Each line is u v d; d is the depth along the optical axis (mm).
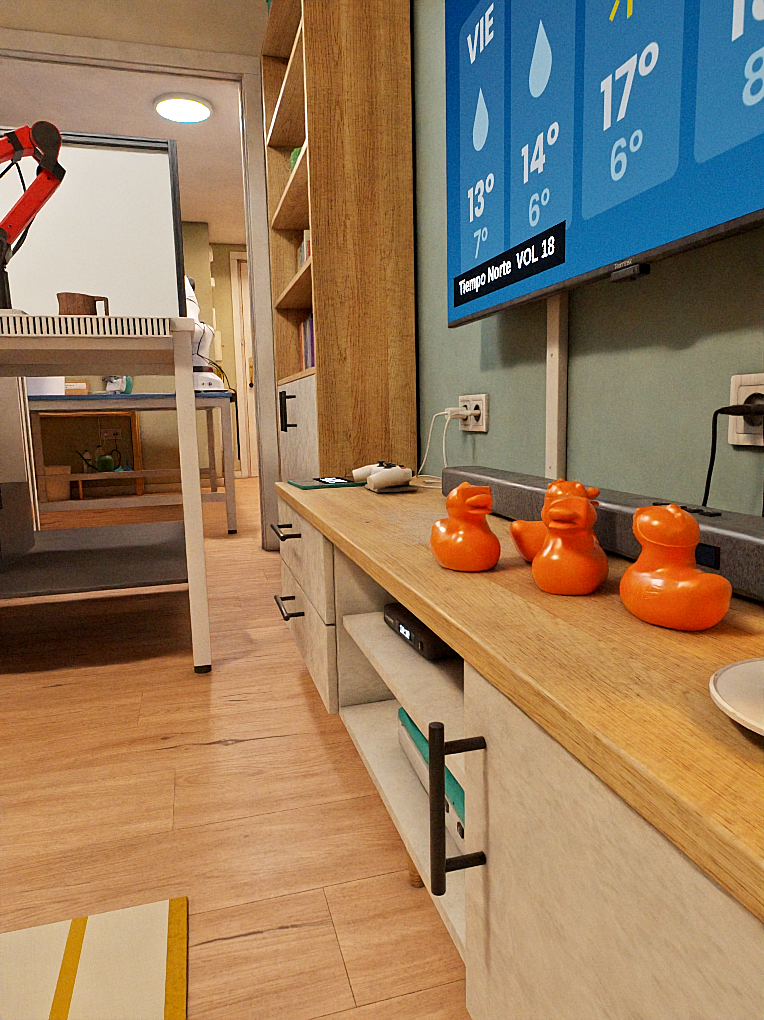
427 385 1891
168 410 5150
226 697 1519
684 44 741
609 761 342
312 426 1981
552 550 613
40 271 2379
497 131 1179
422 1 1748
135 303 2477
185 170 4470
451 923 666
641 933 335
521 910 467
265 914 857
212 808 1091
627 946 347
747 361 808
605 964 368
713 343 858
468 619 547
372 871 932
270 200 2600
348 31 1765
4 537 1803
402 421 1945
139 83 3290
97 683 1617
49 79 3230
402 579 682
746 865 257
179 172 4504
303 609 1379
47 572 1766
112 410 5037
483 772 517
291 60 1955
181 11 2756
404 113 1831
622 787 332
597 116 900
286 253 2642
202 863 958
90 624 2082
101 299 2192
